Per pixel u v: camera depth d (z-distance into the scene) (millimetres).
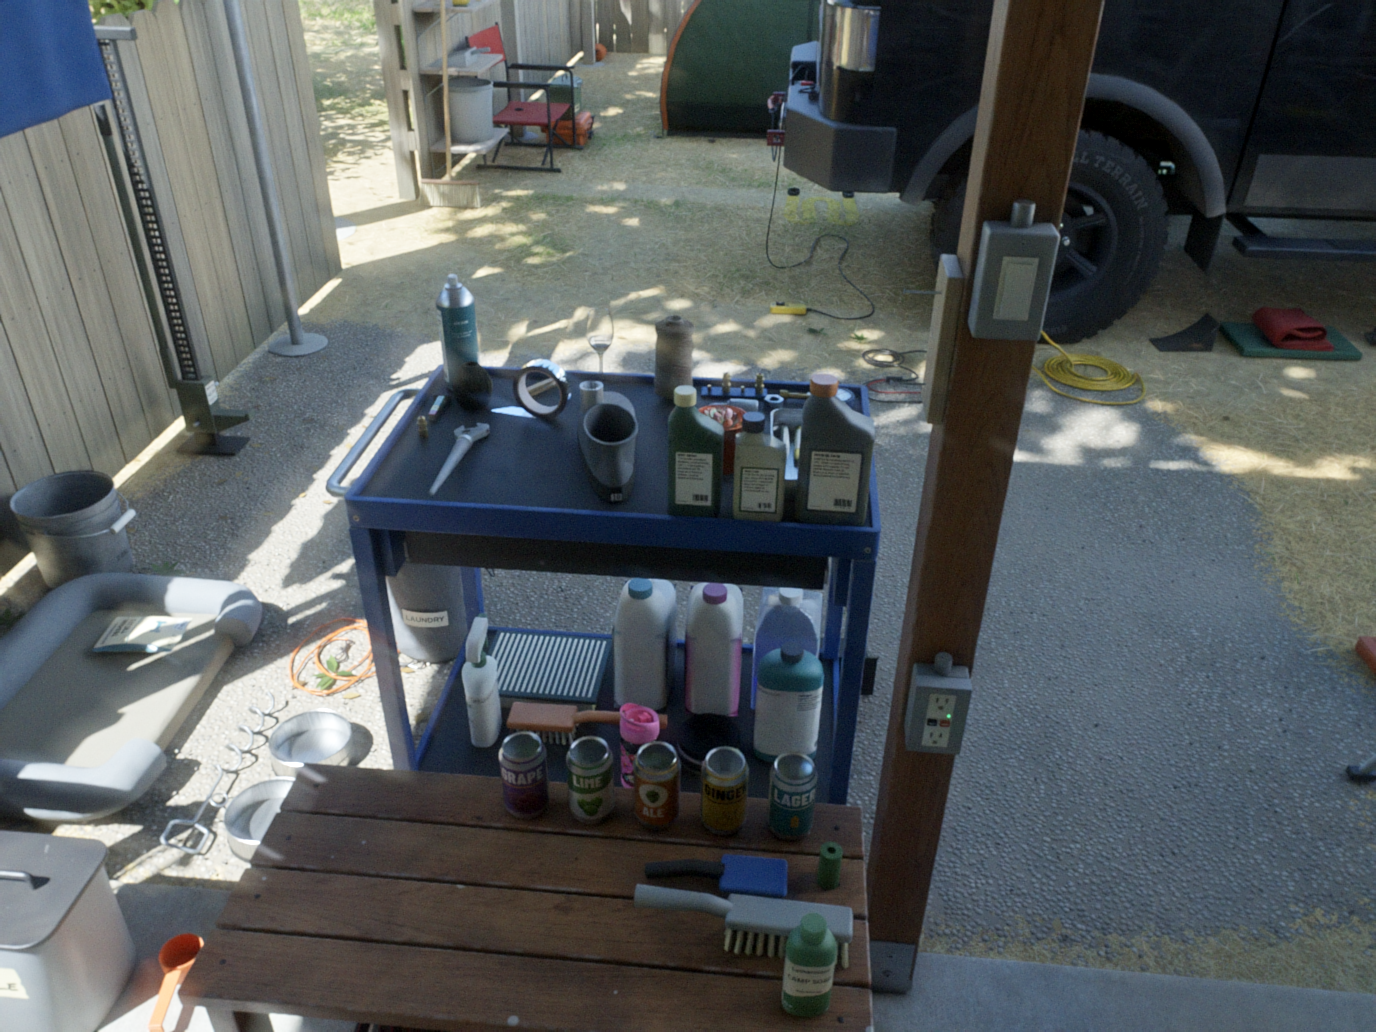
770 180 6224
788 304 4466
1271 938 1944
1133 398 3820
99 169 3054
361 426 3562
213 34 3604
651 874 1463
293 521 3076
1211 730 2398
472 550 1694
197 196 3559
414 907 1434
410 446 1782
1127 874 2059
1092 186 3902
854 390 1972
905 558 2954
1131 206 3911
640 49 9589
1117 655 2616
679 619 2712
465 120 5795
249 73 3608
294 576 2848
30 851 1741
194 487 3234
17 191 2738
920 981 1856
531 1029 1296
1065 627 2703
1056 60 1054
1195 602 2797
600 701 2179
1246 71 3631
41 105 2356
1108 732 2390
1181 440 3554
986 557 1362
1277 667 2580
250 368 3949
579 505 1631
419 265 4912
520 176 6221
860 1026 1298
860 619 1643
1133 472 3375
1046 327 4171
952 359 1234
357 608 2735
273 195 3823
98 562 2756
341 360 4026
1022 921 1965
